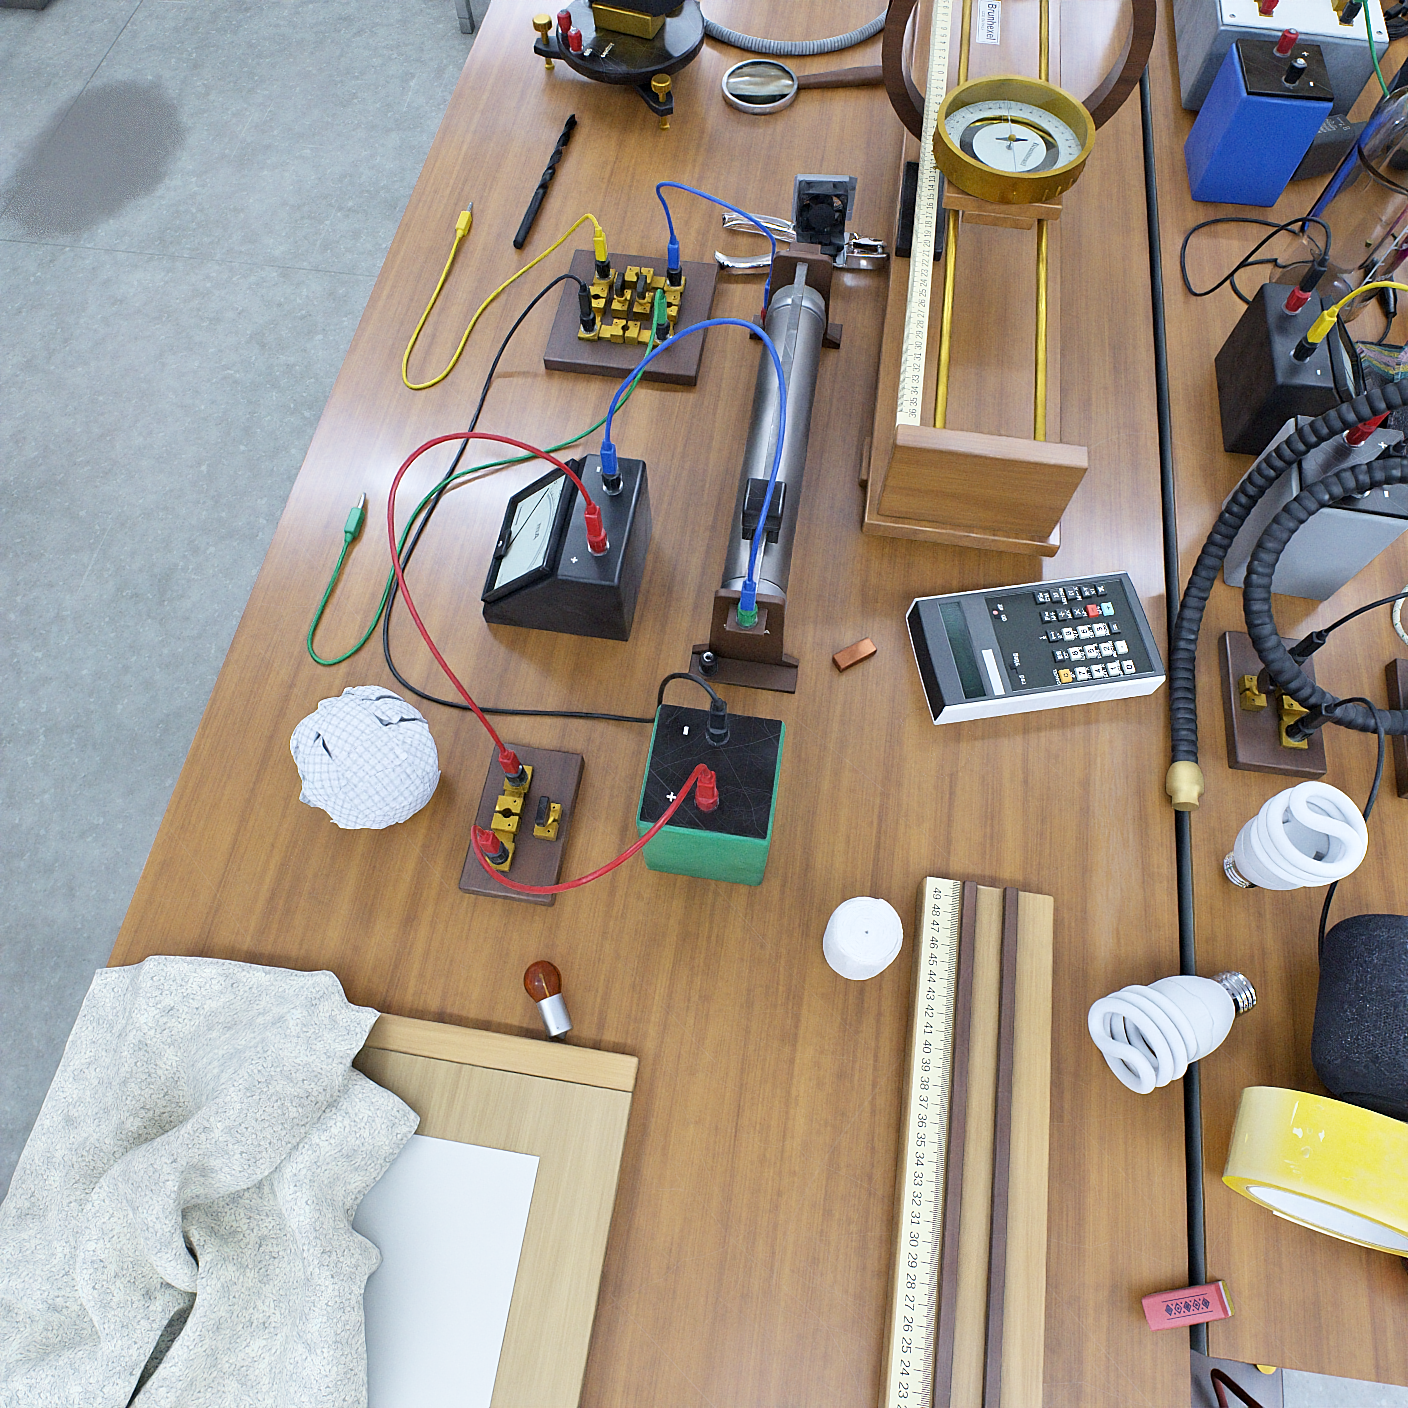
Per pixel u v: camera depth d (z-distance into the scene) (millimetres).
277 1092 499
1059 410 737
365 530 731
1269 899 613
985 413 736
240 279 1929
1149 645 657
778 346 719
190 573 1652
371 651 689
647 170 888
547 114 921
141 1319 477
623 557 625
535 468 753
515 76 945
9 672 1578
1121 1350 516
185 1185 495
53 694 1561
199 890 621
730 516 733
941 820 636
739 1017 587
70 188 2043
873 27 957
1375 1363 511
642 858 627
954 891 595
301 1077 515
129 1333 468
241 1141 485
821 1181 551
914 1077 552
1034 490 646
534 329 810
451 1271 519
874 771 650
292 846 632
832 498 739
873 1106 567
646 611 701
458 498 742
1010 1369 494
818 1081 572
